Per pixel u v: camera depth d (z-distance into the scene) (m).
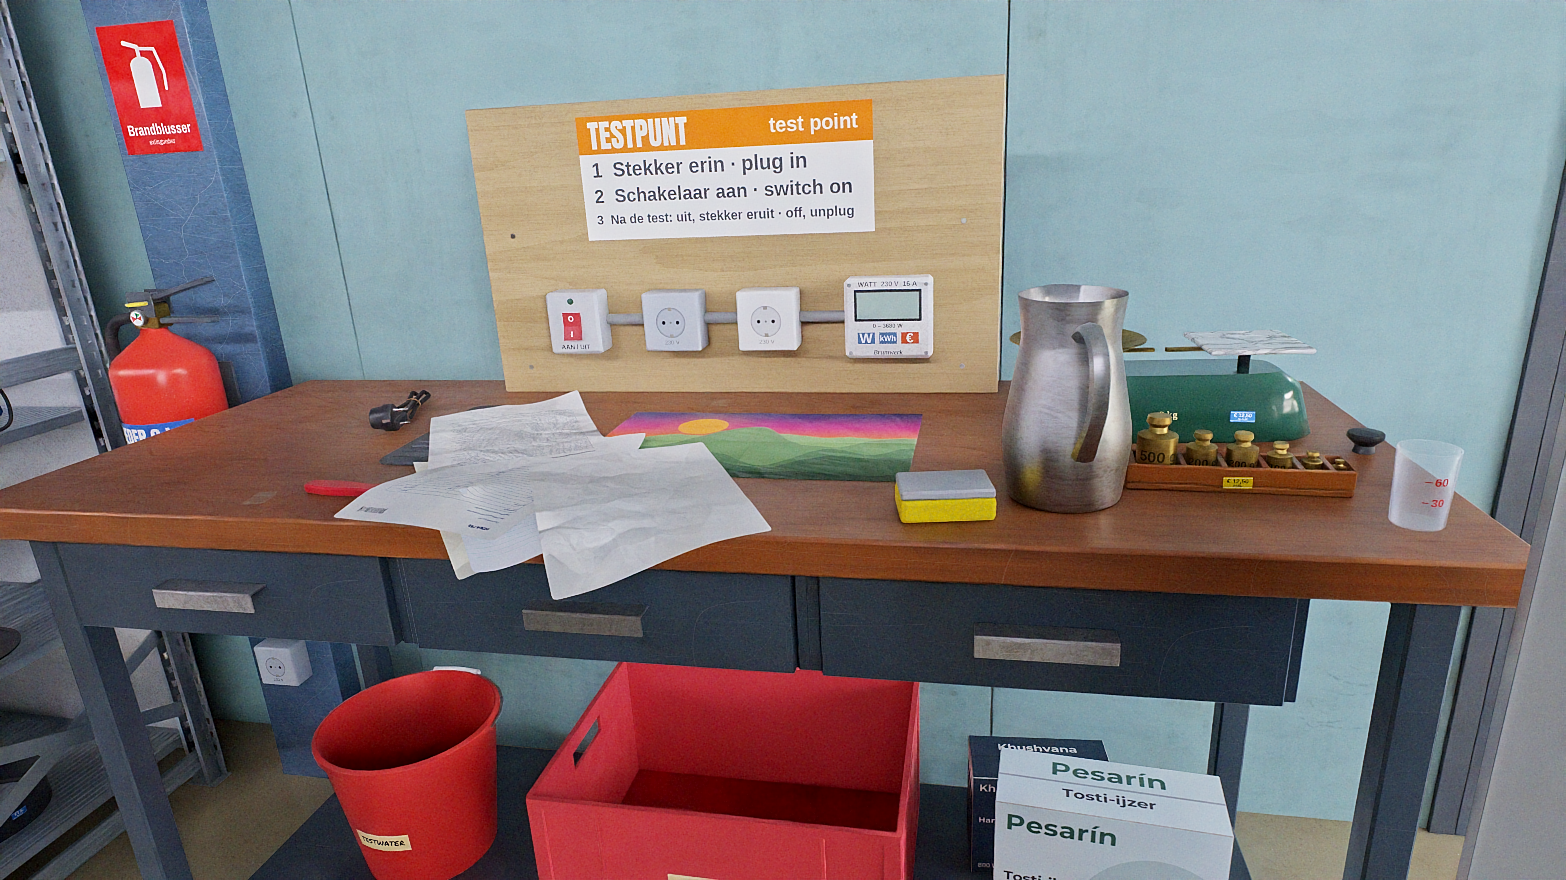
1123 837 1.081
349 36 1.562
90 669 1.122
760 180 1.244
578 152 1.283
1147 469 0.890
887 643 0.875
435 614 0.973
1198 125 1.347
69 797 1.710
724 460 1.046
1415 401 1.407
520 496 0.954
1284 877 1.536
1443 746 1.570
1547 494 0.440
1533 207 1.296
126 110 1.511
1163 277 1.423
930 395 1.279
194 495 1.023
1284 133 1.328
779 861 1.145
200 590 0.999
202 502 1.000
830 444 1.083
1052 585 0.793
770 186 1.244
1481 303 1.347
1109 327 0.805
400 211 1.646
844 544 0.820
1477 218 1.314
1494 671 1.502
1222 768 1.384
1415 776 0.823
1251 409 1.011
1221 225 1.384
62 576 1.082
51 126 1.734
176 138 1.509
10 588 1.839
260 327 1.726
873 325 1.236
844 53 1.413
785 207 1.249
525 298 1.369
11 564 1.855
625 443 1.109
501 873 1.391
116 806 1.863
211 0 1.591
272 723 1.894
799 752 1.509
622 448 1.099
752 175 1.244
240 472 1.096
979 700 1.725
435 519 0.900
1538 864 0.306
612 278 1.332
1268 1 1.281
